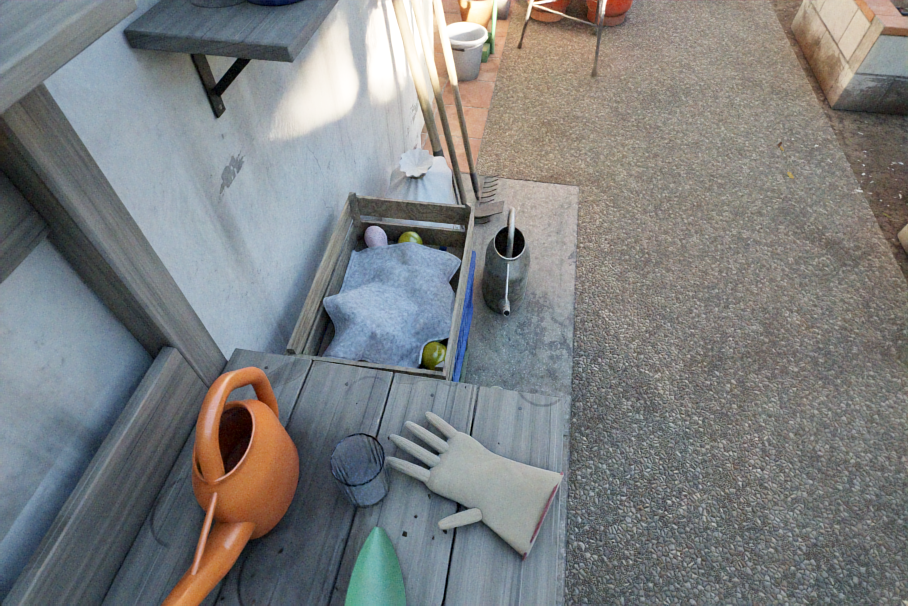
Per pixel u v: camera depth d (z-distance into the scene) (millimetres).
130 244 576
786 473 1557
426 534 651
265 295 1055
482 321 1908
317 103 1177
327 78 1212
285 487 644
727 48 3226
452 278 1345
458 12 3541
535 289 2004
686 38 3309
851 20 2734
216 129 813
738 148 2576
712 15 3519
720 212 2282
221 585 618
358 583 603
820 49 2991
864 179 2427
